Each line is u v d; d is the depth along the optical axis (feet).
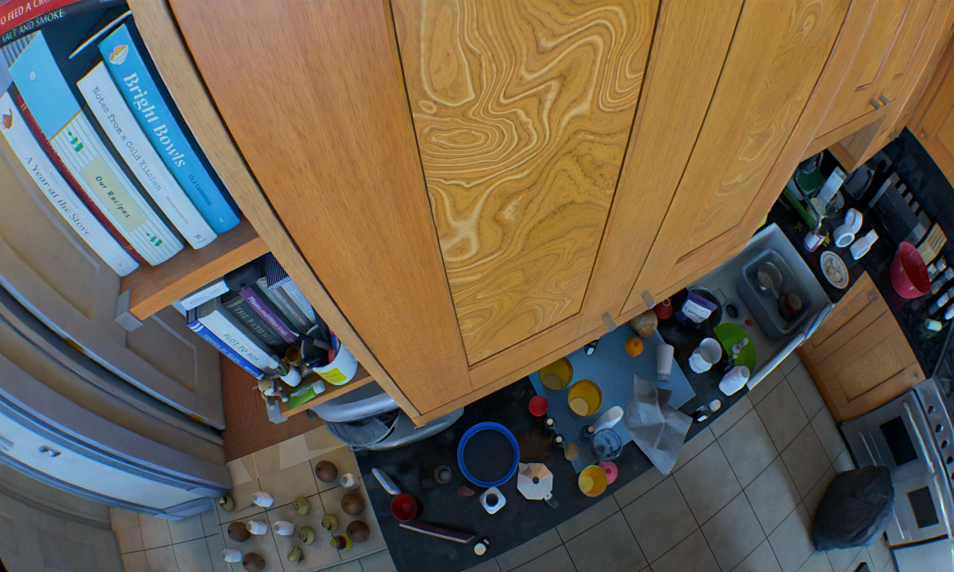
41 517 2.670
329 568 5.285
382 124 0.818
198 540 5.198
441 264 1.327
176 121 0.852
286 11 0.536
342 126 0.772
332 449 5.700
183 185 0.996
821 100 1.735
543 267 1.703
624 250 1.904
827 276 4.431
